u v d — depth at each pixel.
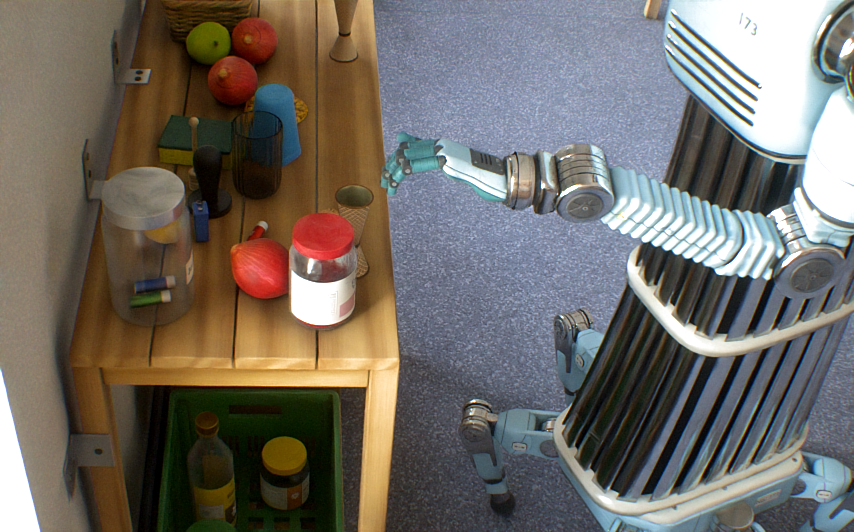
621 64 3.470
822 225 1.410
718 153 1.579
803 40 1.326
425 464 2.310
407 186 2.963
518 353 2.553
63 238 1.415
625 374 1.836
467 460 2.324
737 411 1.836
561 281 2.735
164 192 1.334
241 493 2.098
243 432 2.088
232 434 2.090
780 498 2.019
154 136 1.689
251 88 1.723
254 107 1.617
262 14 1.964
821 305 1.730
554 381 2.498
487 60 3.433
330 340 1.408
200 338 1.396
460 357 2.534
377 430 1.480
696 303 1.697
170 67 1.827
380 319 1.440
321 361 1.388
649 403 1.798
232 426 2.076
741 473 1.946
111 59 1.747
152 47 1.868
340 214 1.443
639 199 1.364
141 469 2.134
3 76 1.102
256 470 2.139
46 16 1.284
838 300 1.746
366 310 1.450
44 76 1.286
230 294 1.455
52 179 1.344
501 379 2.493
